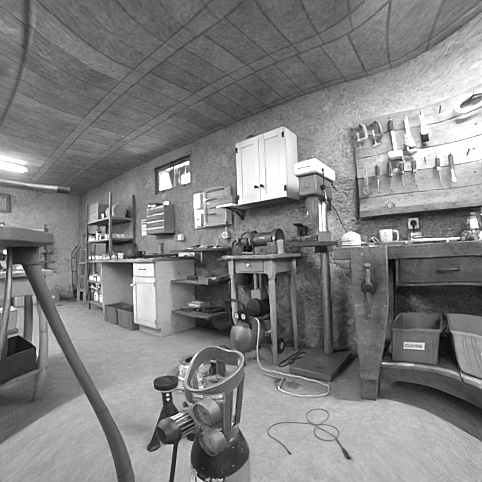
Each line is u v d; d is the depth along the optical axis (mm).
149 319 2821
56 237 5207
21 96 2088
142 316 2908
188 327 3066
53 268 5104
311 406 1381
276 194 2233
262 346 2407
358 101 2044
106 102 2221
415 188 1754
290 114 2437
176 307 2948
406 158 1787
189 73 1968
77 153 3314
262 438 1116
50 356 2061
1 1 1513
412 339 1296
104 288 3575
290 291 2308
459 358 1163
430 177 1683
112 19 1418
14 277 1369
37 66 1783
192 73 1972
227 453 495
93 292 4729
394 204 1811
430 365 1217
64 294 5255
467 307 1564
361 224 2036
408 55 1742
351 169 2099
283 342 2250
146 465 964
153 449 1029
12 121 2443
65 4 1416
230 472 483
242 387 554
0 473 1142
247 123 2753
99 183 4885
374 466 934
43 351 1485
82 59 1672
